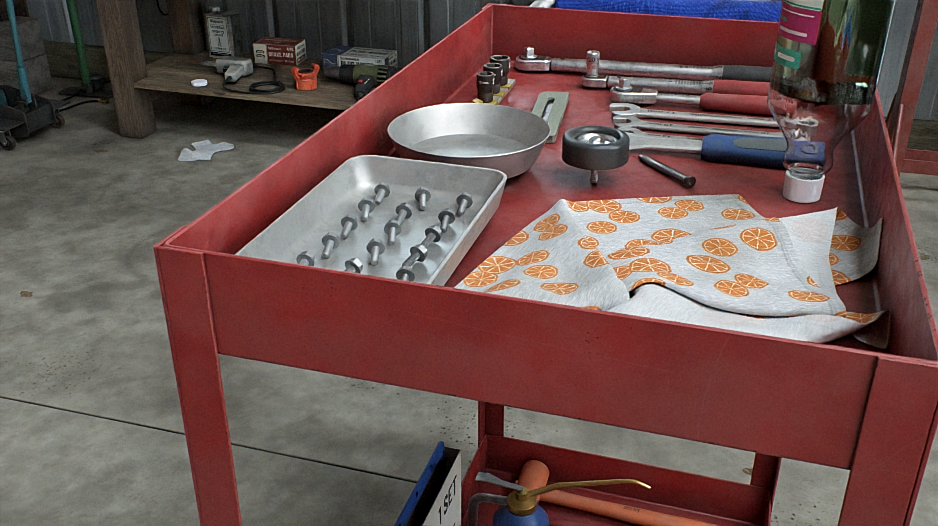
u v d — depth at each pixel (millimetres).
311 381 1978
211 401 622
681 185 851
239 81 3231
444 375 558
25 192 2872
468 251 731
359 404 1905
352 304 555
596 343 517
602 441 1801
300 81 3131
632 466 1455
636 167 890
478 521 1436
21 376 1996
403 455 1762
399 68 3385
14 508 1639
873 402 480
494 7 1198
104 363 2039
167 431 1835
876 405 480
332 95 3095
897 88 3028
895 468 493
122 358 2057
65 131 3364
